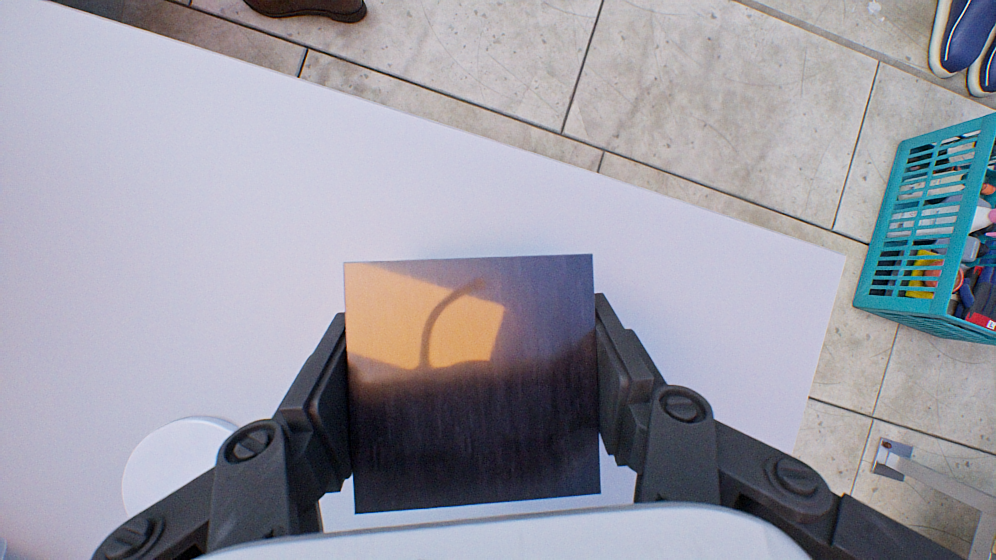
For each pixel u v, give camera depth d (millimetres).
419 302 97
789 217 955
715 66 935
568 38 906
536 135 902
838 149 961
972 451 996
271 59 855
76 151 153
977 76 970
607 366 92
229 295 158
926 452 985
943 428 989
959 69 944
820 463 961
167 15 837
